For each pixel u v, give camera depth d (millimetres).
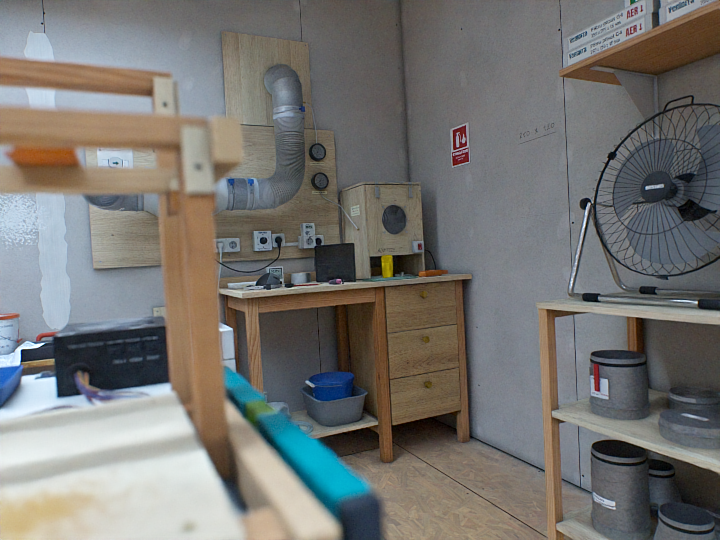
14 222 2139
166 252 543
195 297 365
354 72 2829
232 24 2535
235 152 359
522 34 2113
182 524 239
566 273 1985
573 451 2007
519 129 2164
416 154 2899
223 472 374
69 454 338
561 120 1961
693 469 1581
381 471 2251
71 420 416
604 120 1791
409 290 2385
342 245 2379
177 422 396
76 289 2240
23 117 320
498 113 2273
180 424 390
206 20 2480
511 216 2240
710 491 1538
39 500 272
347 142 2811
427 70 2749
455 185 2590
